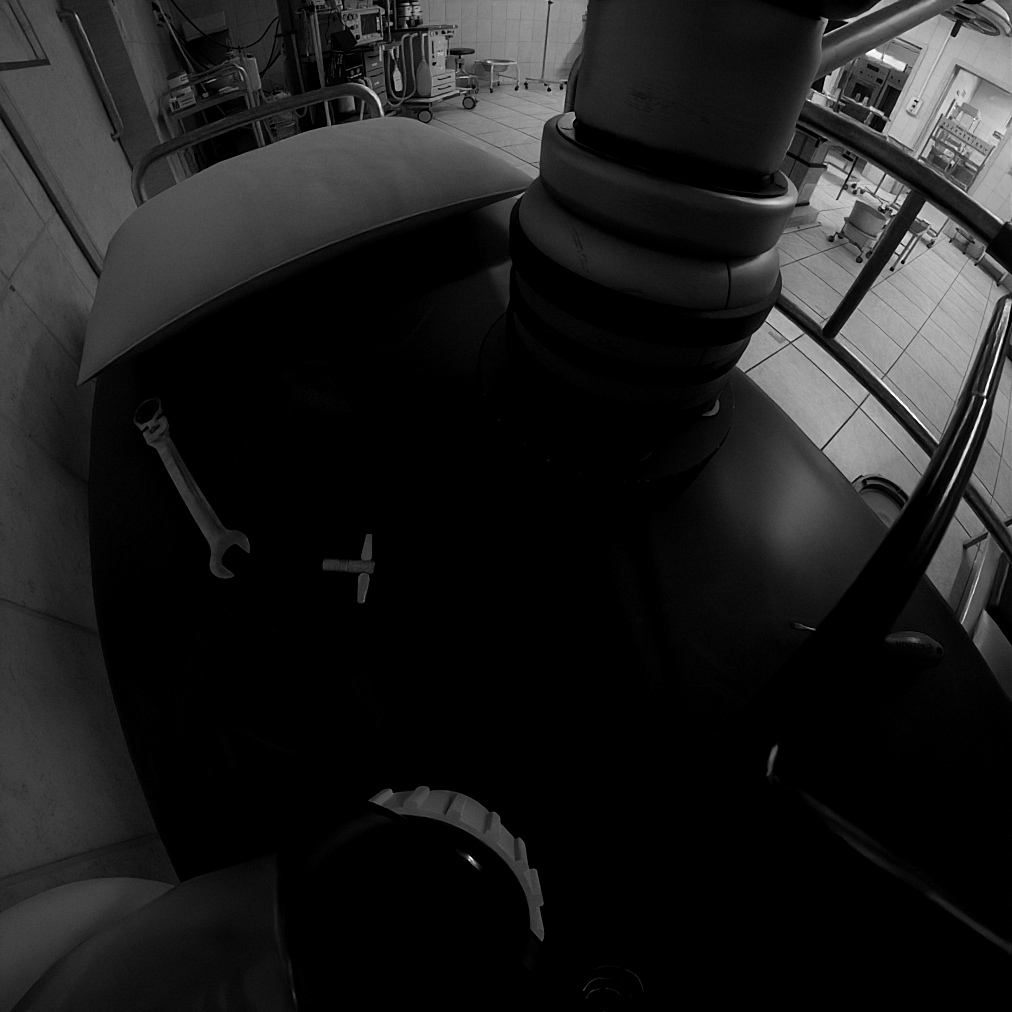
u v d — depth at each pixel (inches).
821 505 11.13
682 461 9.19
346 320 13.55
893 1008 3.26
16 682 5.54
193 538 8.94
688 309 5.89
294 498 9.89
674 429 9.66
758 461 11.71
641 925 5.36
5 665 5.43
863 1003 3.50
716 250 5.35
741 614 9.27
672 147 4.54
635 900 5.70
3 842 2.92
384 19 89.56
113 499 9.13
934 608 9.43
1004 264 6.05
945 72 95.23
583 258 5.87
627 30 3.57
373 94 21.46
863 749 7.34
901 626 9.12
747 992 4.16
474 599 9.13
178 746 6.24
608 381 7.55
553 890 5.79
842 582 9.83
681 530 10.37
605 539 10.14
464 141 16.50
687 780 7.21
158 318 10.37
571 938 5.18
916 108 116.97
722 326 6.09
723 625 9.13
